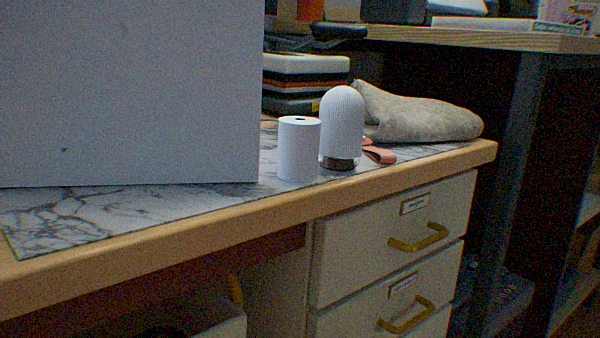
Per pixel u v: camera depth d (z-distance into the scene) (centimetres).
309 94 80.3
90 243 29.2
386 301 59.2
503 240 73.2
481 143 65.0
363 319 56.3
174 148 39.0
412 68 128.7
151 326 54.9
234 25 37.2
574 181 102.1
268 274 54.8
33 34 33.9
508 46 66.8
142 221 32.4
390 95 66.2
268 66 73.7
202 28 36.6
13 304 25.8
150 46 36.1
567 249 105.5
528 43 64.7
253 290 58.0
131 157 38.4
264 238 44.0
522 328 108.9
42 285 26.6
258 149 40.9
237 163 40.9
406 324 58.3
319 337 50.7
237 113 39.5
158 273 36.7
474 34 70.3
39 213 32.6
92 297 33.3
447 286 71.6
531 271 112.6
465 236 124.7
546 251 109.1
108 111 36.8
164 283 37.3
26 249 27.6
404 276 60.8
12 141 35.7
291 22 101.0
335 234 47.6
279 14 104.8
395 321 62.5
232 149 40.3
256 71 38.8
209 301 52.9
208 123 39.1
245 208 36.4
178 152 39.2
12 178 36.6
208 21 36.6
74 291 28.1
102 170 38.1
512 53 107.6
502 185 71.3
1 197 34.9
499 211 72.3
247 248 42.8
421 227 60.3
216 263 40.6
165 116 38.0
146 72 36.6
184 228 32.6
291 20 107.7
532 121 67.9
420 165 52.9
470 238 123.7
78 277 28.0
